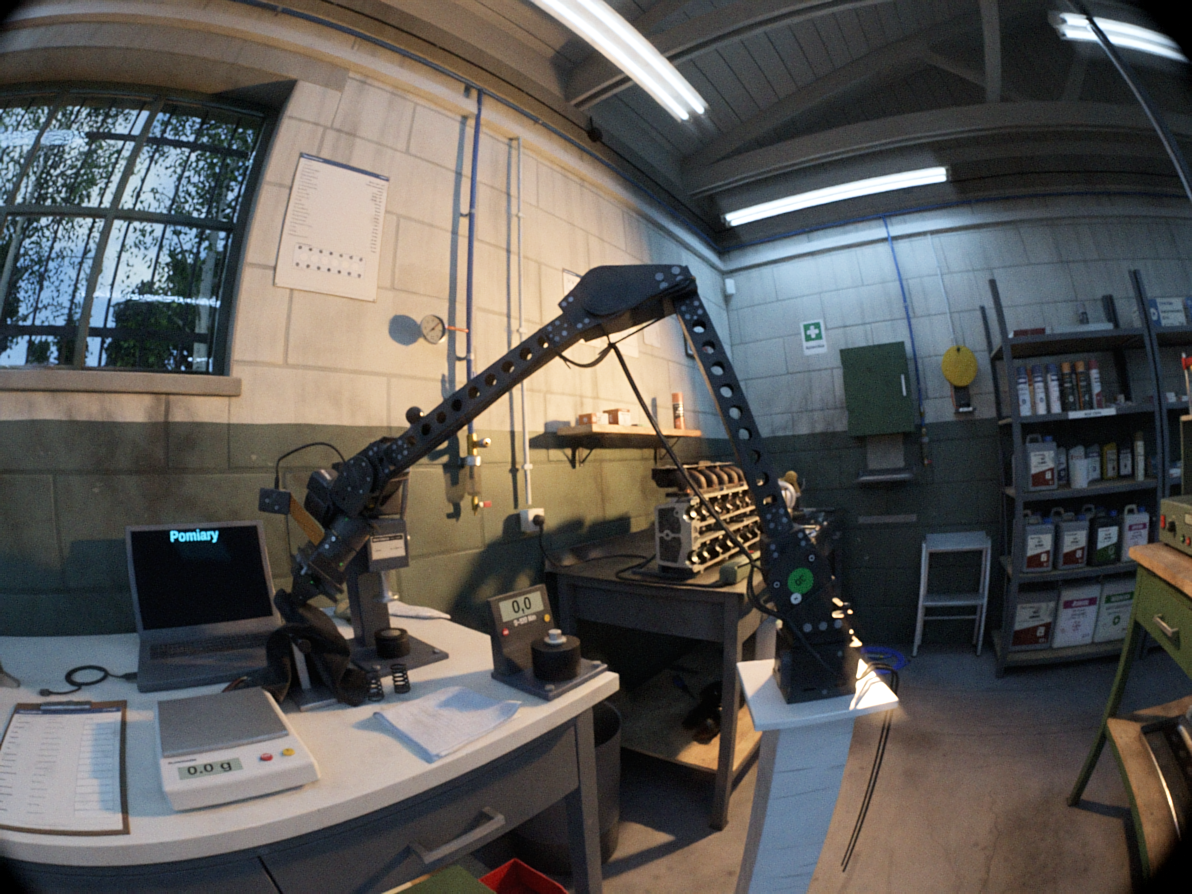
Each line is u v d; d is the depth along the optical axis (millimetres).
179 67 620
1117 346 1259
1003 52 1369
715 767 1198
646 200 2359
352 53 988
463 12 1400
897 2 1365
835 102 2343
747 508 1620
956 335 2077
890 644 2286
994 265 1855
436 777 404
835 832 948
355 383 1116
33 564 422
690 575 1308
